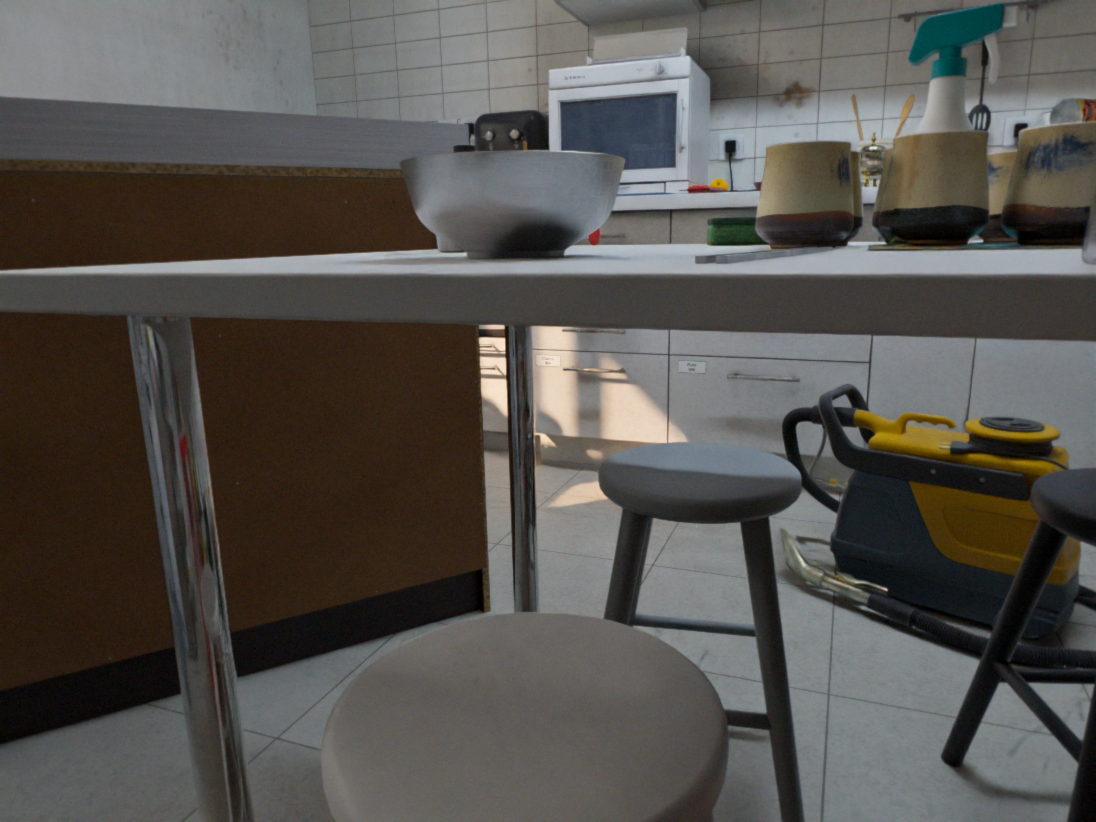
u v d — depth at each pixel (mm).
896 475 1513
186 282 419
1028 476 1376
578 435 2436
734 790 1054
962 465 1432
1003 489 1395
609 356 2341
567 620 620
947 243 631
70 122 1062
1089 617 1501
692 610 1557
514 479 1133
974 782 1061
